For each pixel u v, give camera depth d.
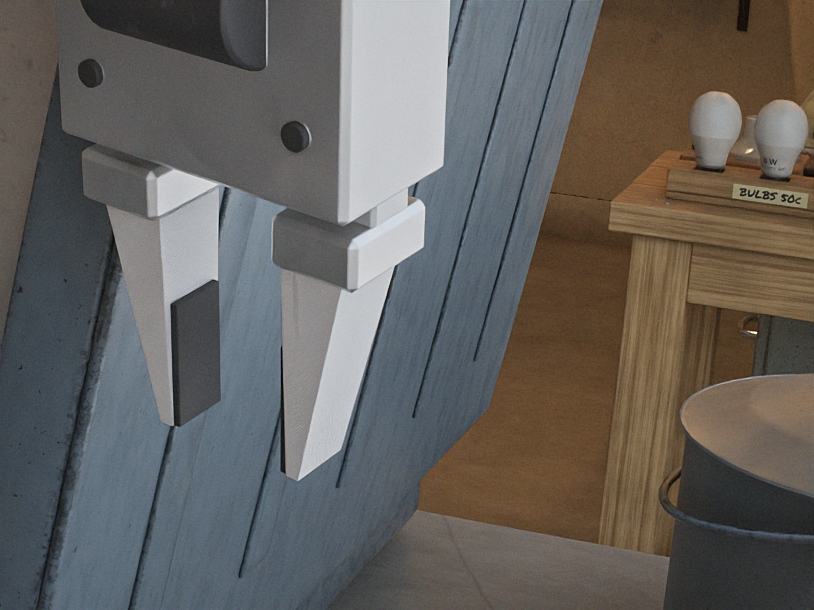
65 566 0.479
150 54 0.381
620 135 5.158
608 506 2.061
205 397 0.439
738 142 2.184
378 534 0.952
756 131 1.989
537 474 3.346
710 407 0.845
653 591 0.969
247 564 0.637
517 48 0.773
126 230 0.417
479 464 3.380
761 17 4.954
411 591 0.952
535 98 0.850
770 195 1.976
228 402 0.564
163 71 0.380
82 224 0.452
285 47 0.358
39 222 0.457
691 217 1.953
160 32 0.362
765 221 1.933
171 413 0.434
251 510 0.627
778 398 0.834
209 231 0.425
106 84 0.392
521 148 0.856
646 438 2.030
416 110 0.374
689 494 0.824
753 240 1.934
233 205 0.506
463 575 0.976
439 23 0.372
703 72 5.040
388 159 0.371
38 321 0.462
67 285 0.457
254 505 0.628
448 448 0.925
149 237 0.413
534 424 3.624
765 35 4.959
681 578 0.829
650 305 2.000
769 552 0.771
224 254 0.512
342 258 0.375
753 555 0.778
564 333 4.285
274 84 0.363
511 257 0.909
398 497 0.849
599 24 5.118
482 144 0.777
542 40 0.824
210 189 0.420
